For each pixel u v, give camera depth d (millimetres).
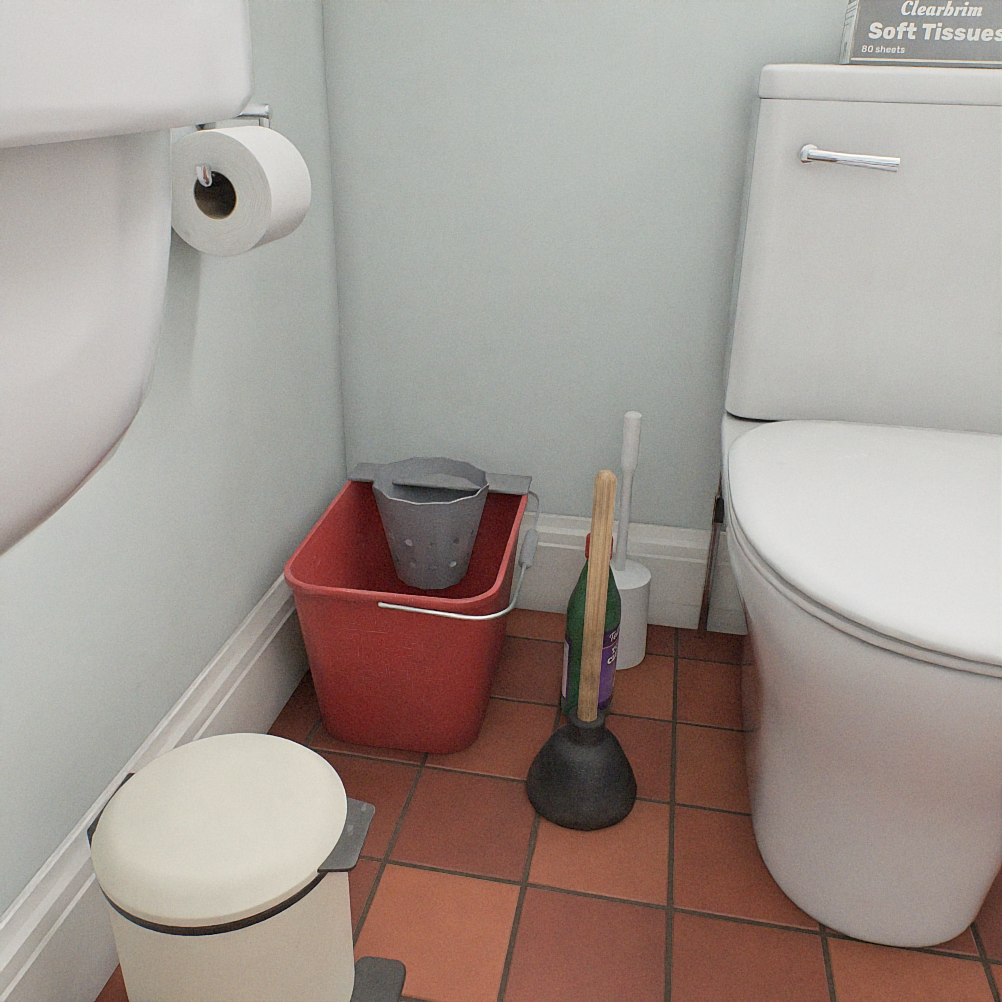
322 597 1078
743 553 838
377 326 1368
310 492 1332
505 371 1361
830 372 1098
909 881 880
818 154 973
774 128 998
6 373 176
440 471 1362
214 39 204
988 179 978
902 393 1093
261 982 701
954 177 983
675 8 1123
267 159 832
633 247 1252
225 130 826
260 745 787
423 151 1250
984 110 951
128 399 237
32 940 760
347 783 1129
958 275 1025
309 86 1182
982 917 967
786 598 764
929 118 964
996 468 896
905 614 658
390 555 1436
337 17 1200
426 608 1062
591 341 1317
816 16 1099
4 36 133
